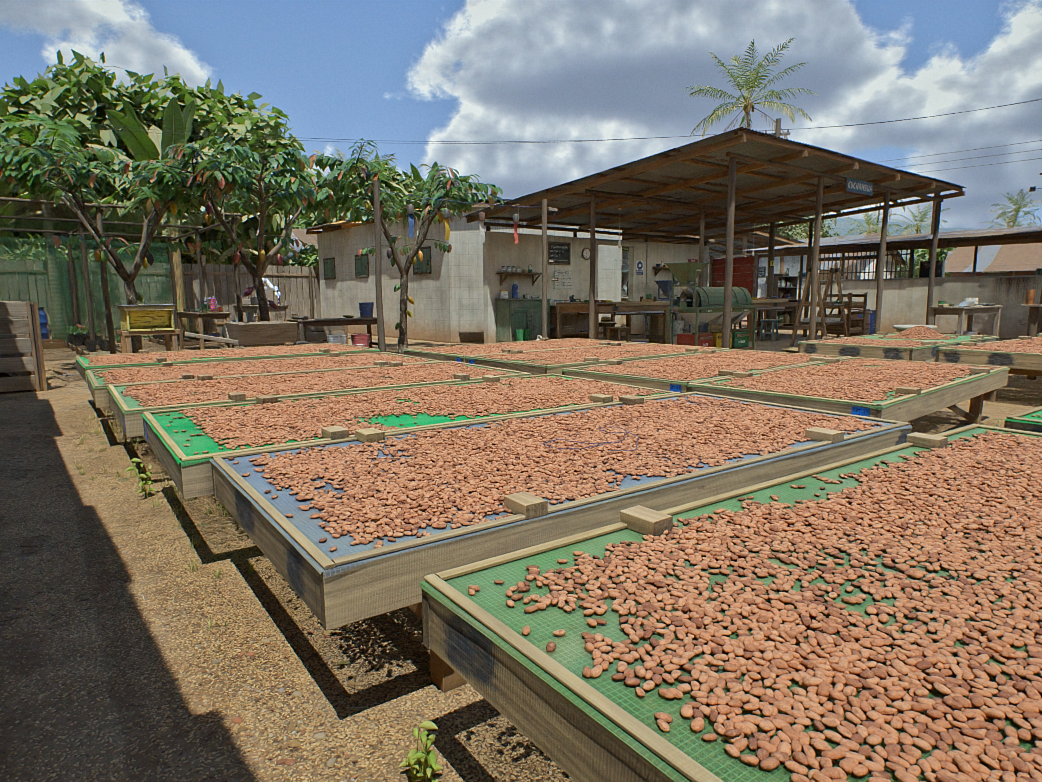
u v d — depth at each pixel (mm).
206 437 2691
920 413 3822
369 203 10296
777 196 12380
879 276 11423
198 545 2651
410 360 5819
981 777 755
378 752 1448
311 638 1933
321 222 35023
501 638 1076
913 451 2325
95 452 4273
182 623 2027
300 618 2053
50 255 13900
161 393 3887
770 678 948
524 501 1694
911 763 779
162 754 1446
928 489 1820
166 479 3513
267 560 2506
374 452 2373
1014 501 1741
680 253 16159
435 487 1924
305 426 2860
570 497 1828
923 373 4673
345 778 1371
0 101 17234
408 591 1490
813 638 1042
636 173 9302
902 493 1791
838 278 12482
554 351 6775
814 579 1294
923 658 993
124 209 10531
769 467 2257
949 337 7870
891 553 1400
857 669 955
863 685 922
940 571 1333
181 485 2337
